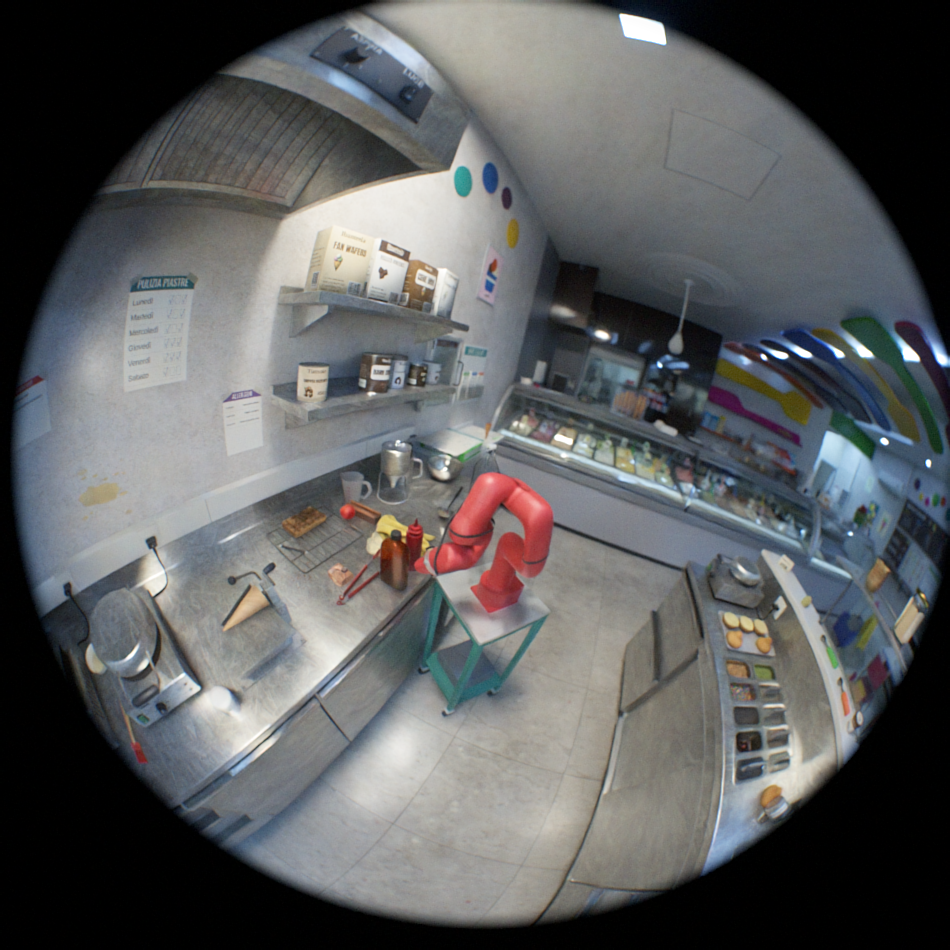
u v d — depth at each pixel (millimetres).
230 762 168
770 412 3911
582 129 806
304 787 419
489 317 2126
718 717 433
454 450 1740
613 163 1050
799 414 3503
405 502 1276
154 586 413
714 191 838
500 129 963
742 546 2150
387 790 607
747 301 2035
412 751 841
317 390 781
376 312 867
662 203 1277
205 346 518
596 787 687
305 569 769
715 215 1073
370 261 796
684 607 1094
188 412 532
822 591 1632
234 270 493
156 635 248
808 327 1535
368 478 1388
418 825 458
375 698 851
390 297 930
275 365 780
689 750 454
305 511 983
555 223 2275
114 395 277
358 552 915
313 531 938
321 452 1103
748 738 320
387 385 1072
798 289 1152
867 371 966
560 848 346
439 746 898
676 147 643
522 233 2032
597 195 1524
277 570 720
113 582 270
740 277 1677
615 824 349
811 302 1143
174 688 201
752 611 871
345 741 683
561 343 4856
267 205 421
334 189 423
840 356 1336
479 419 2715
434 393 1334
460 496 1437
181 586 482
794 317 1601
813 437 3457
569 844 363
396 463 1169
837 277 599
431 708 1096
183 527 546
